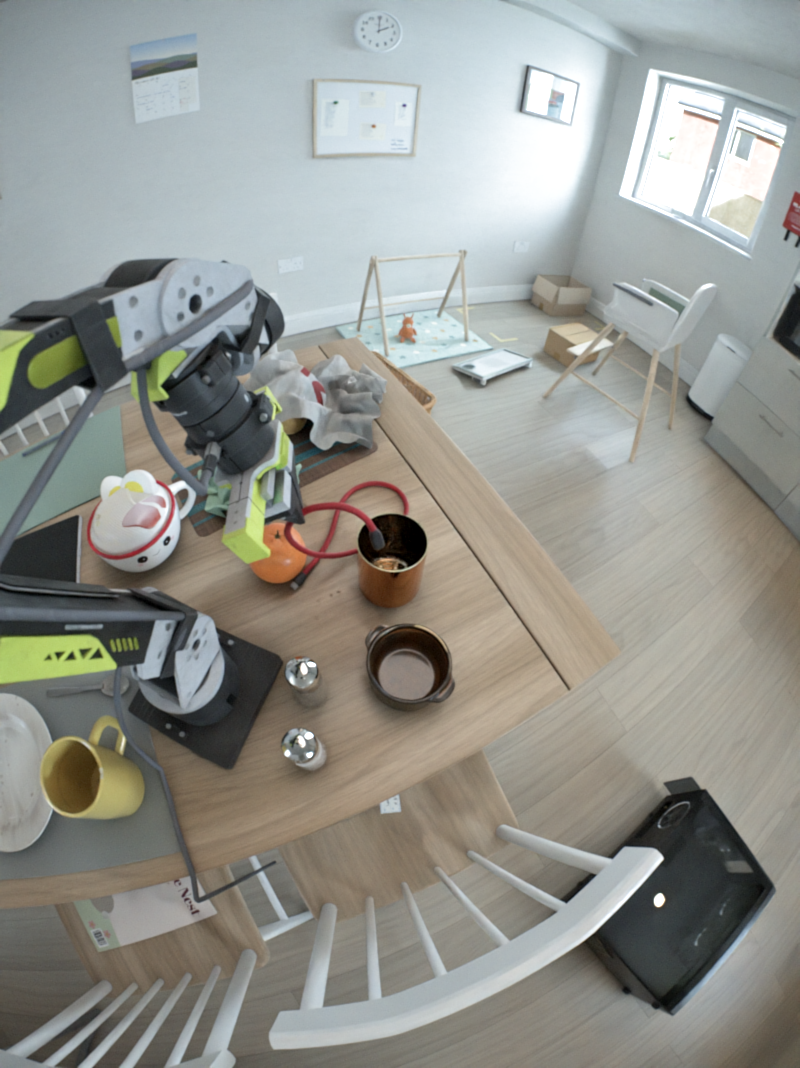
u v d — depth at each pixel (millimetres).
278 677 455
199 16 740
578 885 815
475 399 2049
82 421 159
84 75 716
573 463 1817
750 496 1815
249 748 402
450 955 717
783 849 787
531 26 1202
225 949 423
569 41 1309
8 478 603
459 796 627
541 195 2282
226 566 538
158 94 984
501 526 608
